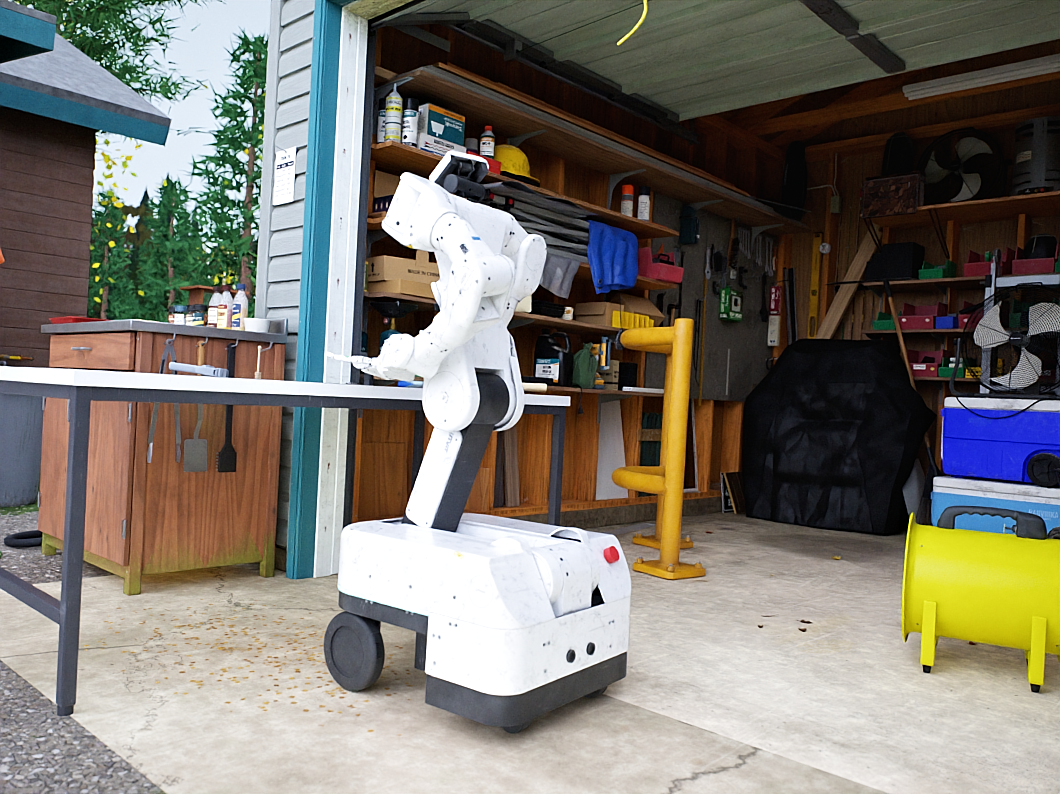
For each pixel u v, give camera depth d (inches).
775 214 220.74
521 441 178.95
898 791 63.90
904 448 196.01
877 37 144.81
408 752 66.40
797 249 248.64
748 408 222.23
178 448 111.76
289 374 128.10
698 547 169.68
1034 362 172.02
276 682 80.52
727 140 230.50
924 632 93.10
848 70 159.35
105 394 71.39
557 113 159.76
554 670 71.86
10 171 257.69
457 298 71.05
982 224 215.01
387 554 75.42
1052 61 169.98
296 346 127.04
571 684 74.21
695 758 68.01
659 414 208.96
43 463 130.60
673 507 140.48
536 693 70.14
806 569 151.91
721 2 133.29
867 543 186.26
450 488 82.89
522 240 88.80
